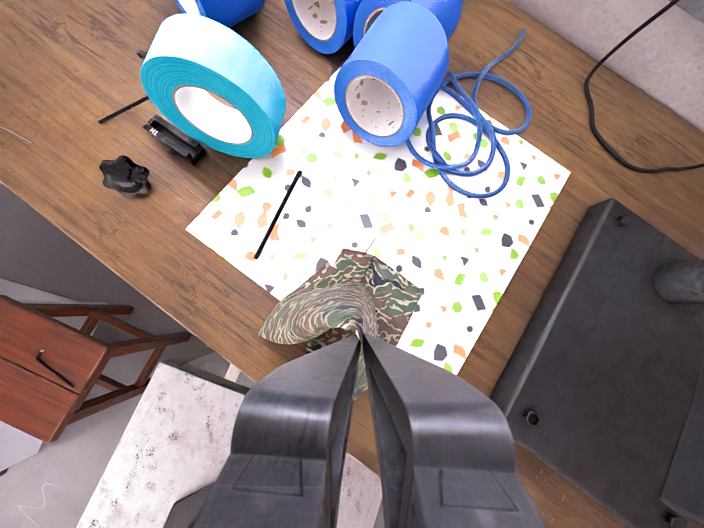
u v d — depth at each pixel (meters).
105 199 0.308
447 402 0.051
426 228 0.336
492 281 0.330
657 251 0.323
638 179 0.385
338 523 0.420
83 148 0.317
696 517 0.139
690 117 0.423
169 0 0.372
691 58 0.374
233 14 0.332
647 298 0.309
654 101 0.420
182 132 0.310
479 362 0.310
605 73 0.422
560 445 0.266
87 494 0.931
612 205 0.330
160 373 0.440
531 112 0.384
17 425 0.584
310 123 0.351
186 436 0.425
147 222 0.307
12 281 1.046
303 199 0.329
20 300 0.753
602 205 0.340
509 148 0.373
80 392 0.611
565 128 0.391
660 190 0.385
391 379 0.064
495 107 0.387
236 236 0.312
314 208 0.328
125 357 1.031
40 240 1.087
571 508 0.287
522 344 0.308
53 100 0.326
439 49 0.272
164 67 0.214
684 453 0.157
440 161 0.346
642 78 0.421
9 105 0.320
